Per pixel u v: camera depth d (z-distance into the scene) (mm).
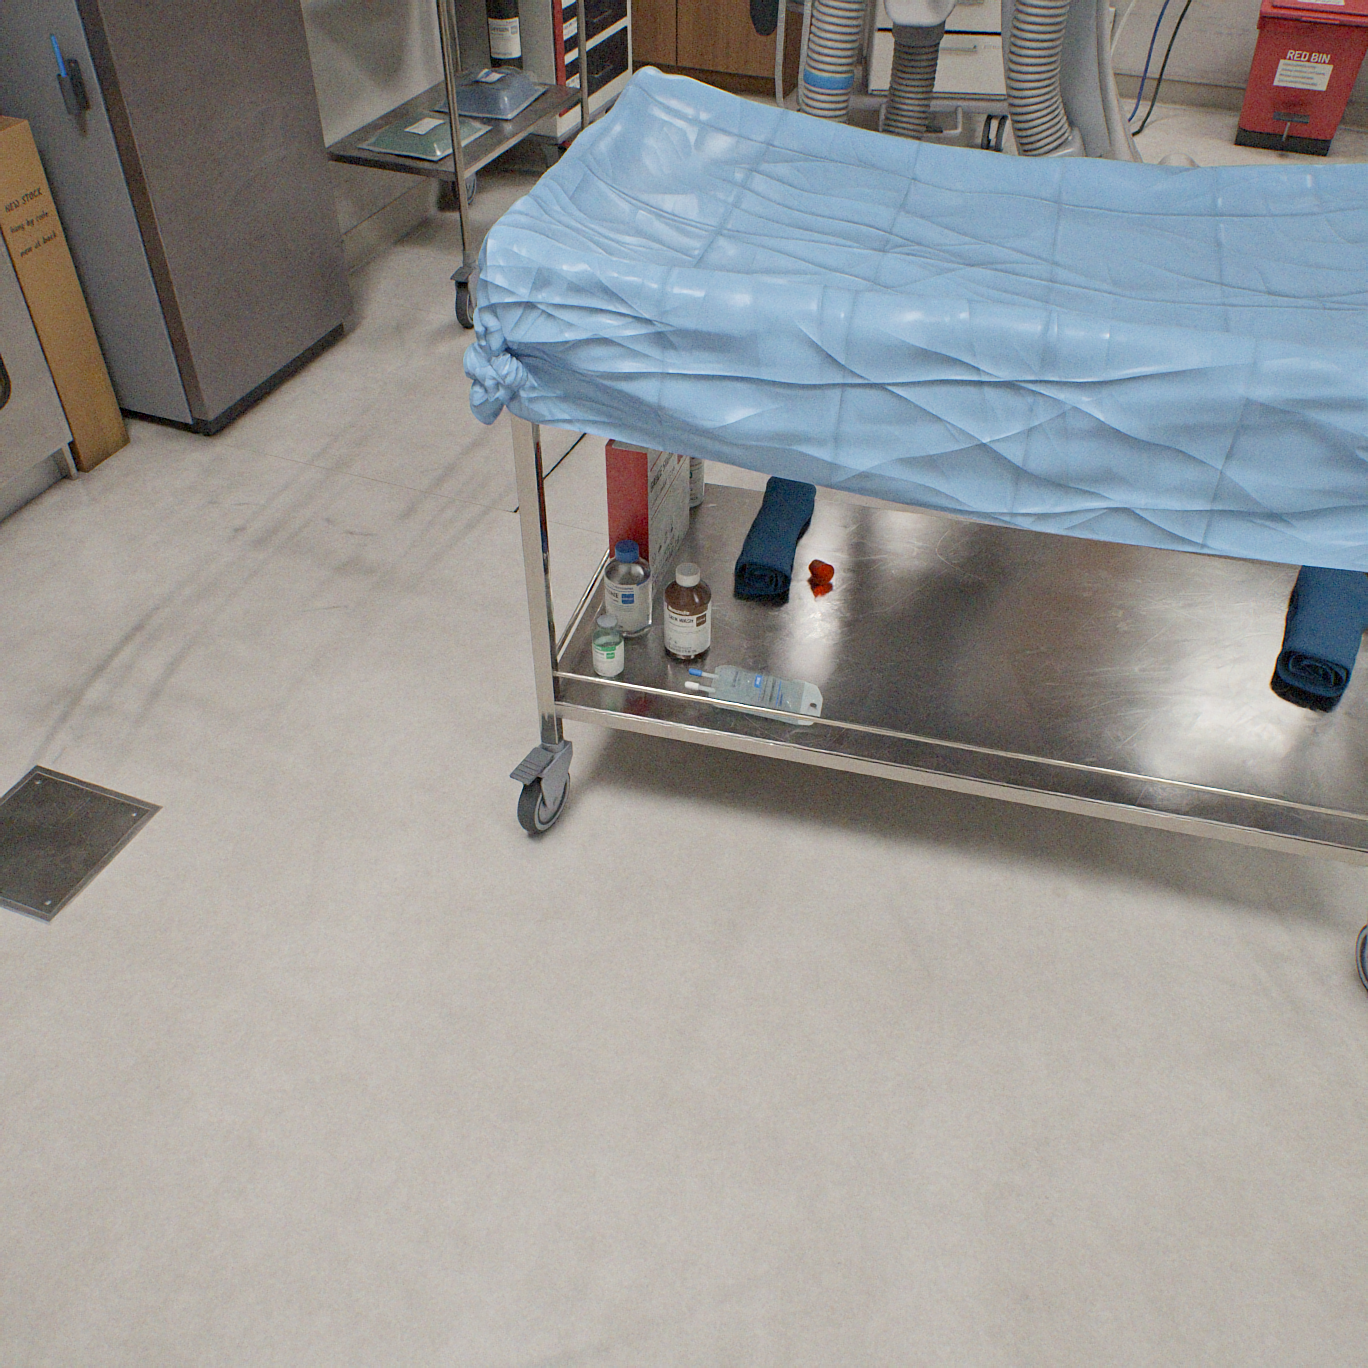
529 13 4038
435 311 3632
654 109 1966
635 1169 1725
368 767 2285
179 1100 1796
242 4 2799
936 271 1713
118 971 1956
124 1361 1539
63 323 2819
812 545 2353
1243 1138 1766
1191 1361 1549
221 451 3068
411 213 4051
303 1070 1832
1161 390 1433
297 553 2763
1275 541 1518
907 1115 1788
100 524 2838
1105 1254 1645
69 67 2560
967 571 2297
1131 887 2095
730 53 4980
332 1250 1640
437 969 1964
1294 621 2134
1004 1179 1719
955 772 1921
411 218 4058
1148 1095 1814
